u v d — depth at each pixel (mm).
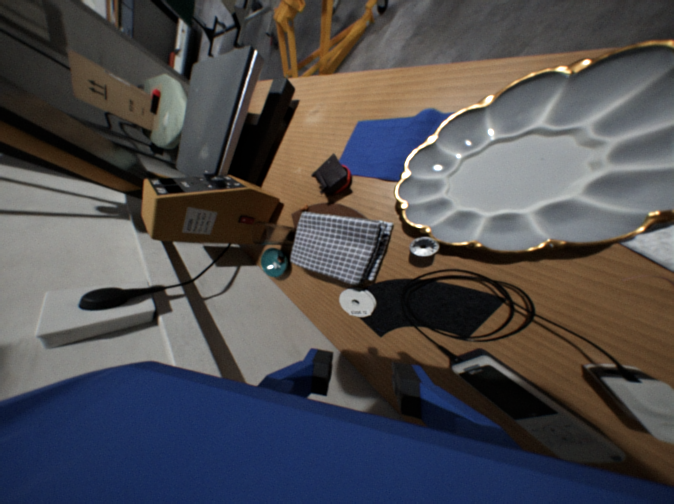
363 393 276
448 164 204
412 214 222
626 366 143
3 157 441
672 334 132
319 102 334
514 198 174
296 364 74
